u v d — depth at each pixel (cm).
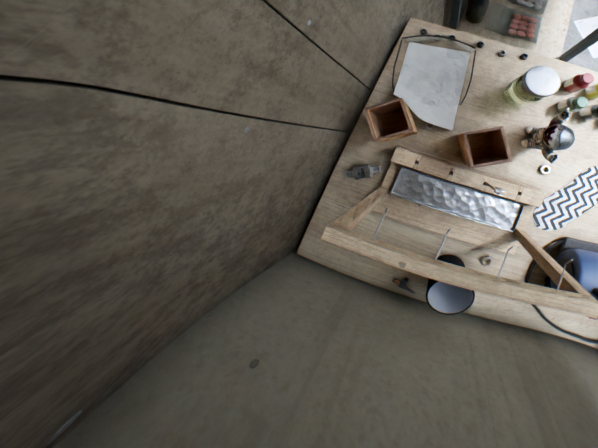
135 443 17.5
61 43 9.0
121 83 11.6
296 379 21.5
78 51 9.5
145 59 12.5
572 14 147.5
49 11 8.5
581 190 46.5
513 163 48.8
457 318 38.7
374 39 46.7
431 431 21.3
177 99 15.4
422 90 53.2
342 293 37.5
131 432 17.7
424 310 39.1
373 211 46.8
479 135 50.1
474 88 53.6
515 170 48.4
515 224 43.7
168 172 16.0
